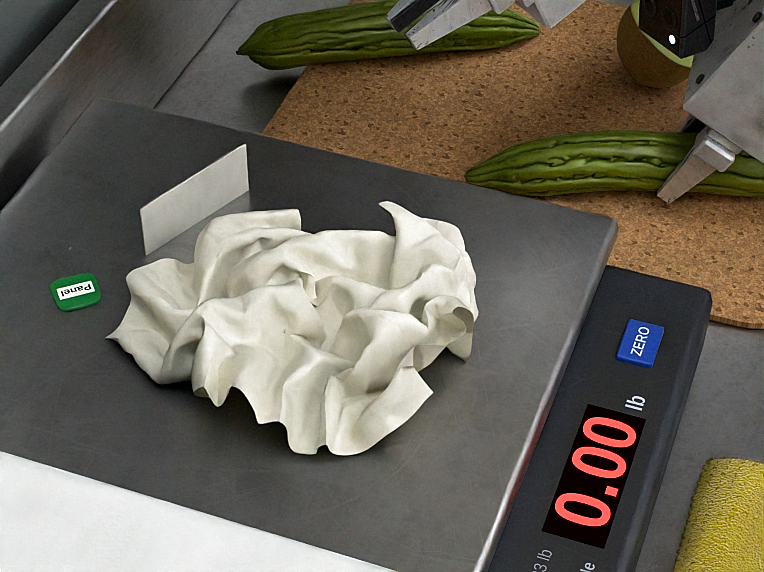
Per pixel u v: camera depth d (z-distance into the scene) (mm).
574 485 706
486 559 653
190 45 1018
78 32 875
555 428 732
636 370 759
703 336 798
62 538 461
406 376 685
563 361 736
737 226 906
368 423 688
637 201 921
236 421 704
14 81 841
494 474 683
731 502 739
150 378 722
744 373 827
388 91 997
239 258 764
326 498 672
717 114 847
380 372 698
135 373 725
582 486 706
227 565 455
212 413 707
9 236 793
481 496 674
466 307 705
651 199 923
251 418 705
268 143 849
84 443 694
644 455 720
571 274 776
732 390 818
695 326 782
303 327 724
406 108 985
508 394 717
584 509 696
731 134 853
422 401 693
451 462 687
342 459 688
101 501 472
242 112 988
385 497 673
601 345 771
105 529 464
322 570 454
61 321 749
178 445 693
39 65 852
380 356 695
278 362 718
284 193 819
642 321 783
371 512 667
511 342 741
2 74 879
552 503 699
